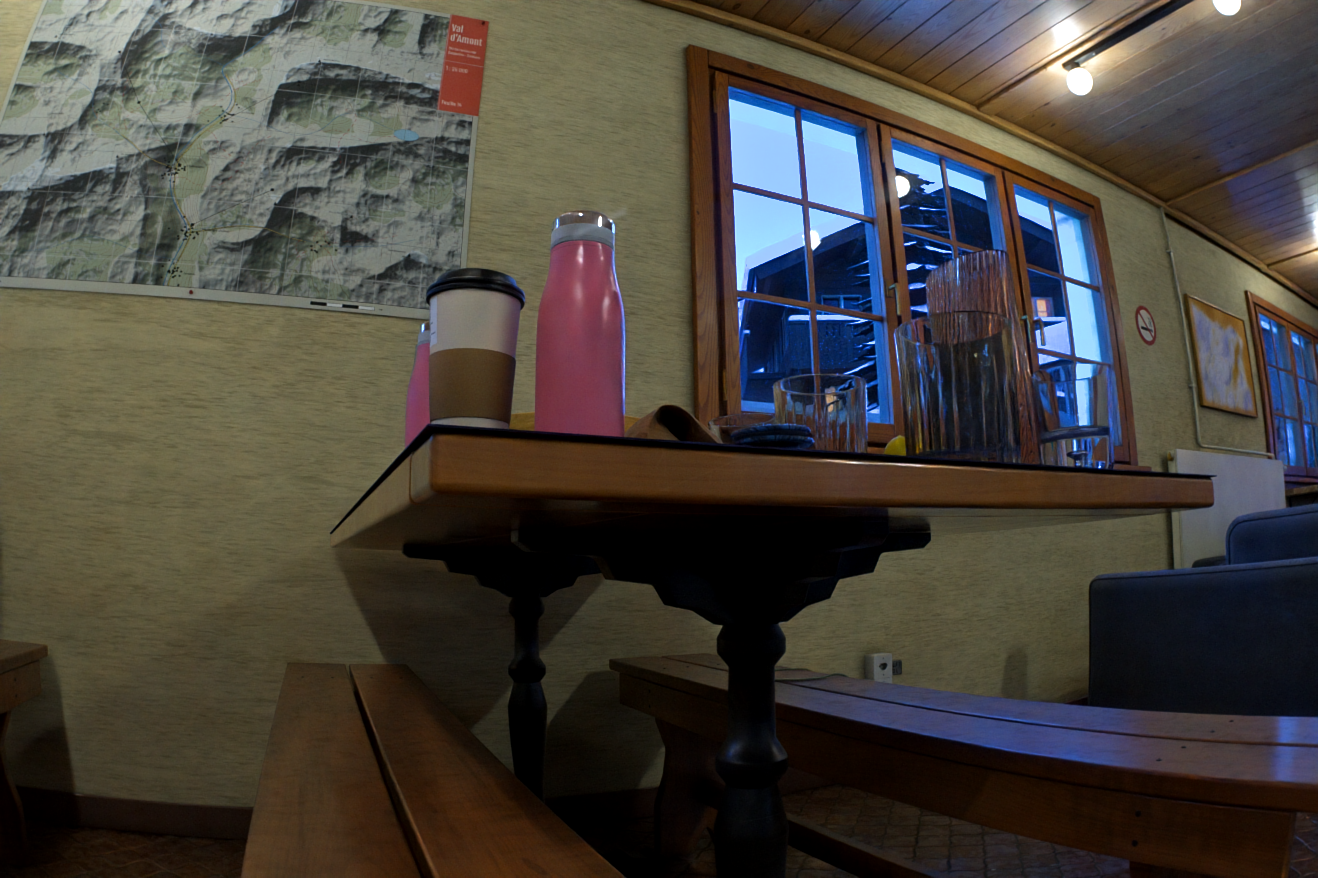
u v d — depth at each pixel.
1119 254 3.365
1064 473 0.567
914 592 2.457
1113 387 3.118
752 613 0.771
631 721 1.989
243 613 1.631
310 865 0.485
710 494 0.427
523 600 1.517
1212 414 3.662
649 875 1.535
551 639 1.937
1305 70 2.274
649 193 2.268
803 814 1.941
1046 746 0.807
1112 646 2.194
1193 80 2.541
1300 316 4.731
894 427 2.479
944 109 2.942
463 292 0.607
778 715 1.249
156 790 1.455
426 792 0.713
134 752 1.451
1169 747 0.703
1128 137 3.073
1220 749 0.649
